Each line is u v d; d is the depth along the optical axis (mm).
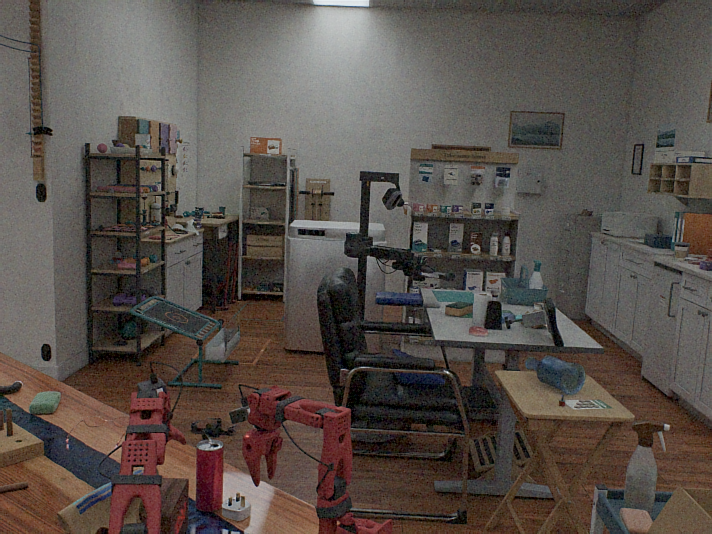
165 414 1185
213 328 4638
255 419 1206
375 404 2871
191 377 4569
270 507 1387
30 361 4316
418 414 2848
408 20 7038
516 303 3692
